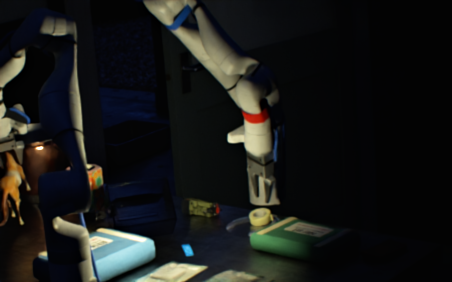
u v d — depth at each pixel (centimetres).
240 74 315.2
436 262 278.7
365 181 535.8
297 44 483.2
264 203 321.6
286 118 487.5
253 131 289.2
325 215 511.5
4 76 286.3
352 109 512.7
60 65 267.5
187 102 447.9
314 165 503.7
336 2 495.5
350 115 512.4
